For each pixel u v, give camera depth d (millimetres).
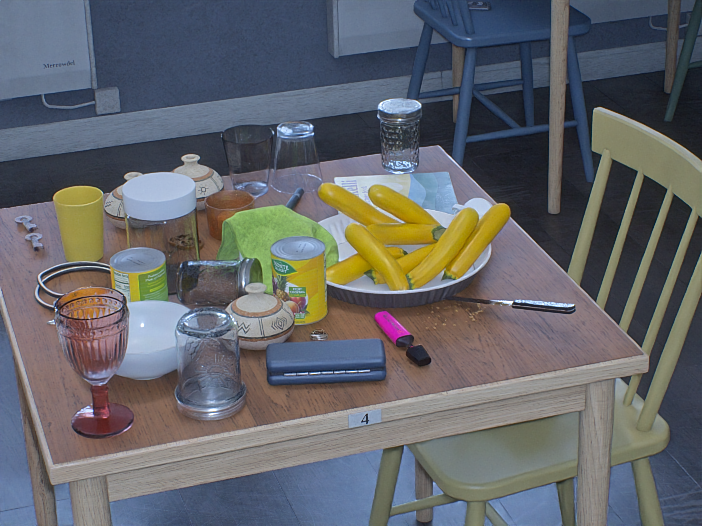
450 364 2227
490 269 2478
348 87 5090
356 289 2348
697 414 3508
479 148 4849
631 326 3861
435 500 2936
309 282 2310
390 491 2871
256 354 2264
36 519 2924
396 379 2195
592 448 2314
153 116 4931
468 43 4338
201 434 2084
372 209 2562
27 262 2537
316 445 2181
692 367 3685
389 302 2365
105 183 4685
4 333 3904
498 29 4380
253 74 4986
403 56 5112
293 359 2174
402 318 2346
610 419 2299
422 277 2411
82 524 2111
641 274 2670
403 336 2262
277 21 4940
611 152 2749
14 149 4841
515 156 4789
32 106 4817
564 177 4646
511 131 4483
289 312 2275
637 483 2642
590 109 5108
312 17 4968
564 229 4341
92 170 4771
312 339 2298
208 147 4906
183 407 2120
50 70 4687
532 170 4695
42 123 4847
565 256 4198
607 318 2332
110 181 4697
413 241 2502
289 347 2203
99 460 2043
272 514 3218
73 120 4866
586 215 2786
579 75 4492
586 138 4553
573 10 4509
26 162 4836
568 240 4281
